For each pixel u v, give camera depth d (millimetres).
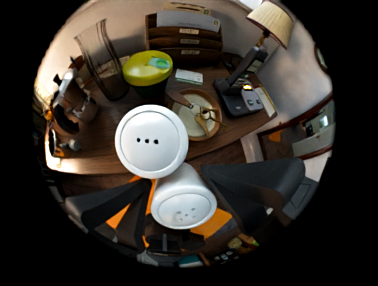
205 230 184
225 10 180
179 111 228
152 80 157
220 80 270
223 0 128
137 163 53
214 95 271
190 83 273
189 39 229
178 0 139
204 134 206
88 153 151
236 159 1012
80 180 527
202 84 278
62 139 103
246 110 246
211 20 195
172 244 87
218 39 261
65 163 104
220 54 287
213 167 60
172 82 264
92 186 572
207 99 236
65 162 106
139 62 156
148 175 53
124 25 177
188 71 291
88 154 150
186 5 145
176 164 58
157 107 66
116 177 725
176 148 60
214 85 277
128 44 263
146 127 58
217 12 196
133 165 53
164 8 143
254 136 897
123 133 57
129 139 55
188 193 53
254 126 259
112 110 205
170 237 114
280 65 410
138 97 230
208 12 174
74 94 96
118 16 128
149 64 159
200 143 214
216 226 195
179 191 53
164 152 56
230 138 230
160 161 55
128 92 231
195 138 189
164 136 59
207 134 188
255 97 271
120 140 56
